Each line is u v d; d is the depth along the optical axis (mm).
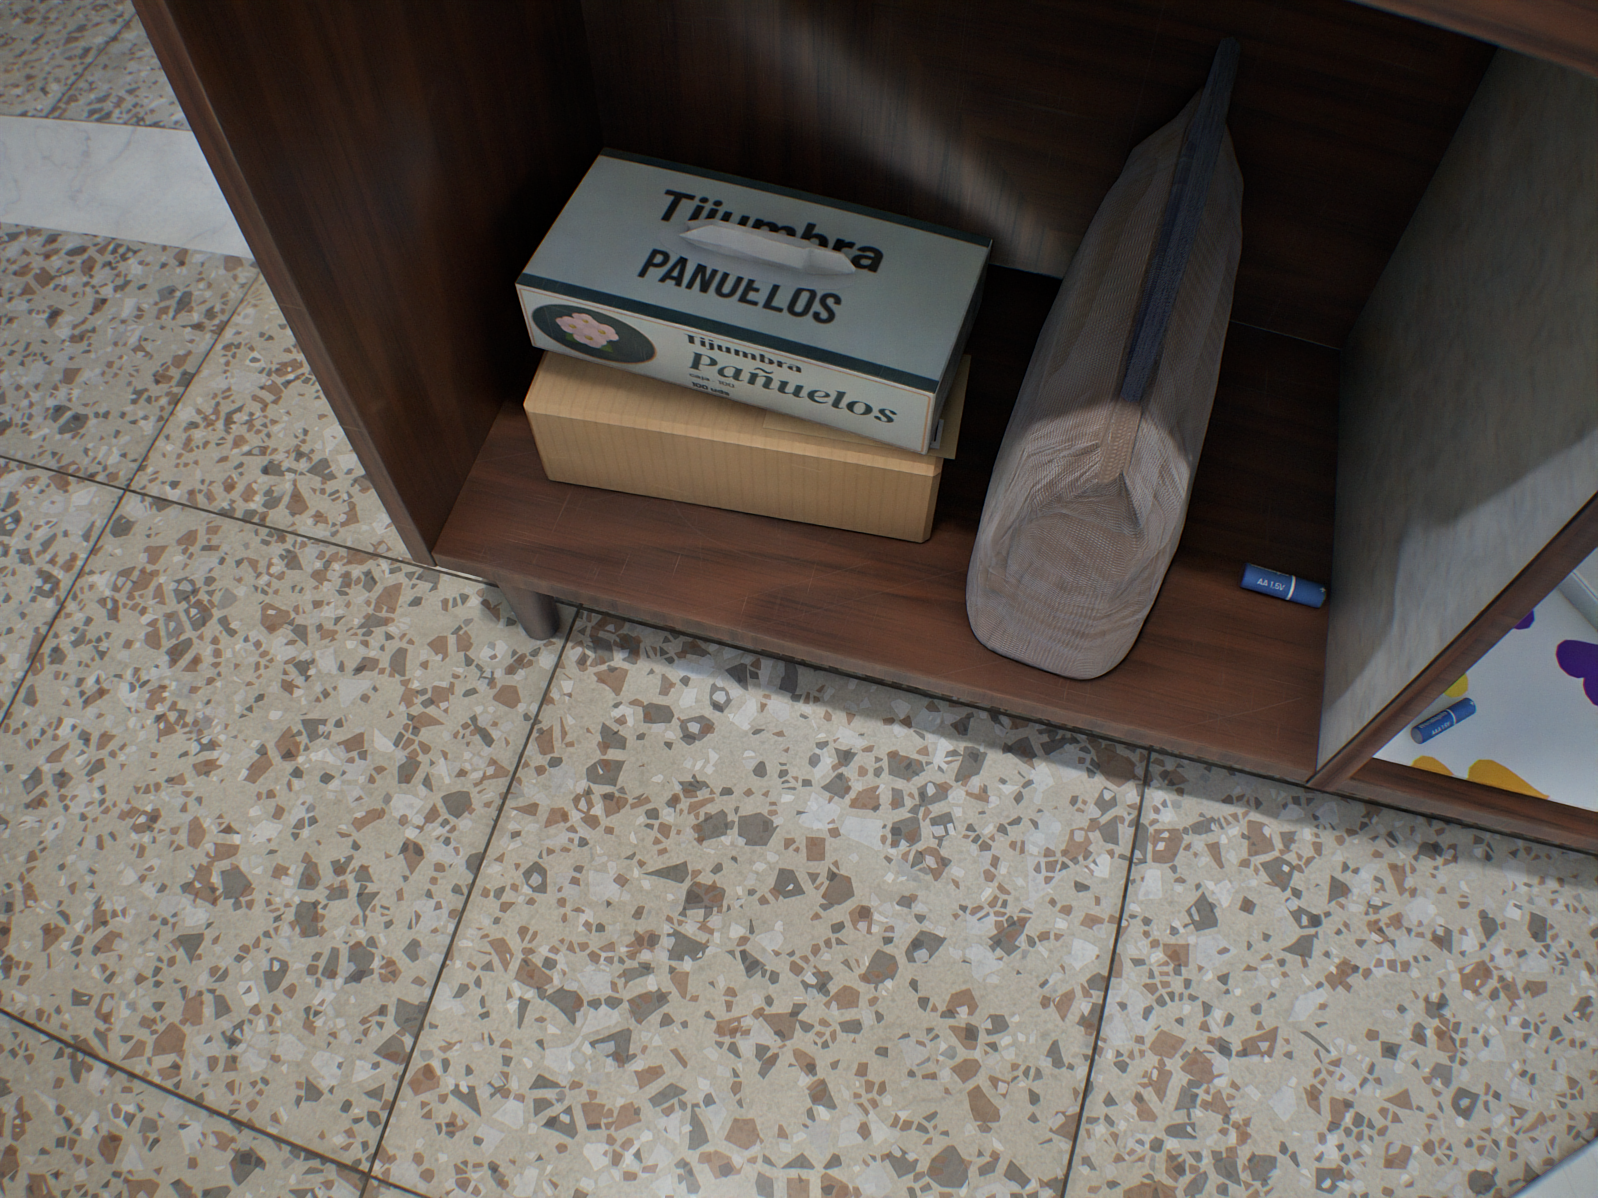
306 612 842
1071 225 732
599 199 638
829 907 745
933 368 582
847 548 683
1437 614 499
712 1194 666
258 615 842
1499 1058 687
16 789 778
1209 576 673
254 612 843
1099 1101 687
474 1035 708
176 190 1054
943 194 741
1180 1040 703
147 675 820
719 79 705
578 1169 672
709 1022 713
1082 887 749
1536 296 448
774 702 809
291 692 814
